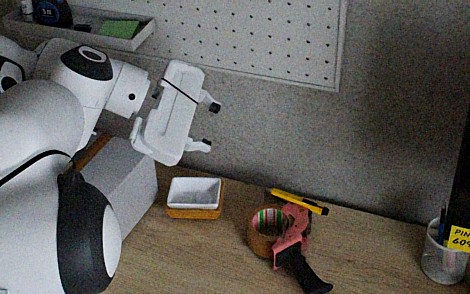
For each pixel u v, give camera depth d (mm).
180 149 990
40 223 538
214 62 1262
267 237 1193
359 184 1313
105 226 554
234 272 1197
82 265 530
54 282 532
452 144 1165
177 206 1301
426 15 1049
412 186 1257
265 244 1192
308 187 1378
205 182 1358
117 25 1268
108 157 1294
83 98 902
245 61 1228
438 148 1183
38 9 1287
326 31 1115
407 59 1108
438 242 1163
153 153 988
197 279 1189
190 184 1364
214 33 1222
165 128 1006
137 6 1265
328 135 1276
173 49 1288
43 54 980
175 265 1222
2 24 1505
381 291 1138
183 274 1202
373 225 1274
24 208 548
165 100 1037
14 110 599
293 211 1240
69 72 895
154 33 1286
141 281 1195
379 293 1134
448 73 1090
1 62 1010
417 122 1171
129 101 1000
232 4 1167
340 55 1127
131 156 1292
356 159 1279
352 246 1231
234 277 1187
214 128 1400
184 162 1504
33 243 529
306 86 1196
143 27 1274
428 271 1153
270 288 1160
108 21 1286
